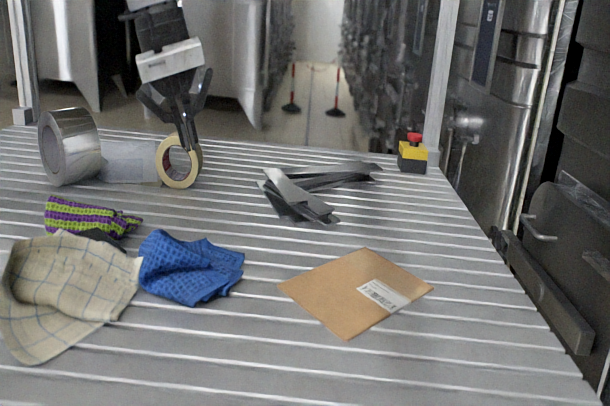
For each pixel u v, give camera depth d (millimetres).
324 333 617
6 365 522
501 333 649
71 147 919
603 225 883
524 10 1388
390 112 3306
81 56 5388
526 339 641
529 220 1167
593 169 1024
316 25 11063
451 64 2063
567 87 1115
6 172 1015
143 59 619
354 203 1021
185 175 1026
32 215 846
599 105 983
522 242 1200
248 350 576
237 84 5342
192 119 733
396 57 3336
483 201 1647
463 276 779
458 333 641
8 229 794
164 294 649
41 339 560
